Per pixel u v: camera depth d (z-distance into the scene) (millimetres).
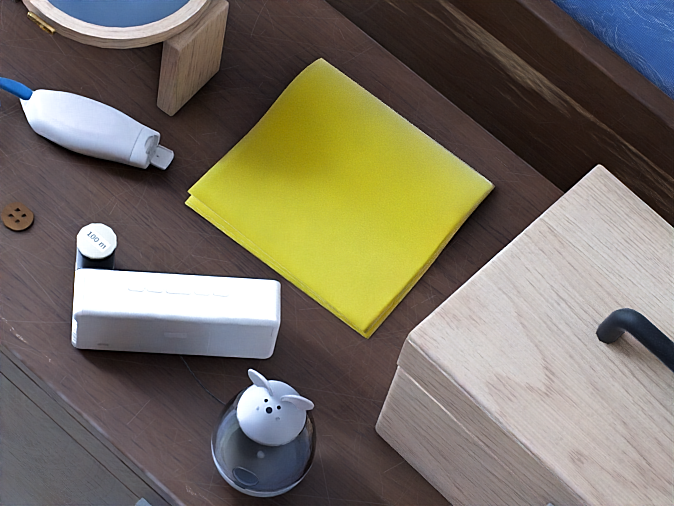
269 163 1481
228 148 1490
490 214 1494
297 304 1432
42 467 1504
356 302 1435
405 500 1369
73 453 1431
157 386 1384
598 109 1519
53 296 1407
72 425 1392
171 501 1351
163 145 1483
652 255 1318
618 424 1252
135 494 1396
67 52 1511
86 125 1448
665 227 1330
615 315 1254
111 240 1388
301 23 1556
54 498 1534
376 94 1533
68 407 1374
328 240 1456
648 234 1326
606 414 1254
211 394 1386
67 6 1411
